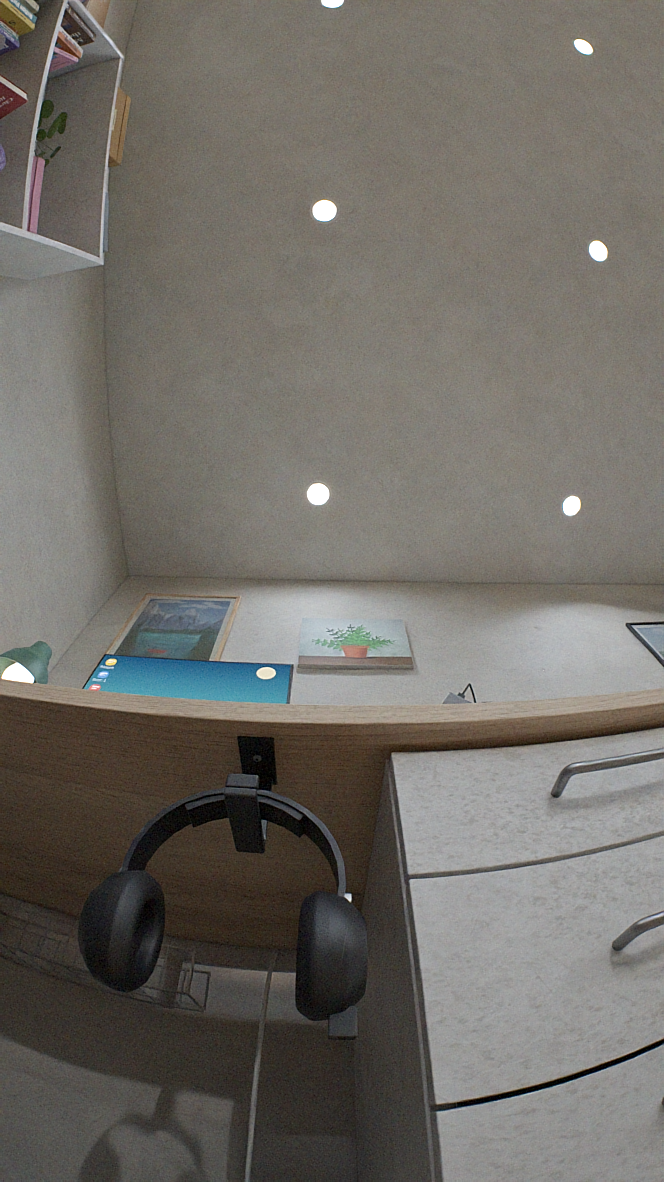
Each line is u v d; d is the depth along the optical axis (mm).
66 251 888
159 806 426
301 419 1882
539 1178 67
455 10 1011
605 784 327
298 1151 319
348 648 1642
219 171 1421
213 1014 556
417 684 1491
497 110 1274
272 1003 589
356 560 2151
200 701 390
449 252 1583
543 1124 100
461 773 353
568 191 1425
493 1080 132
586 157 1337
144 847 271
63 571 1552
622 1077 112
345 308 1690
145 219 1493
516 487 2005
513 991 183
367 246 1580
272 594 2046
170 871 488
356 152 1398
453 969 202
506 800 324
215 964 563
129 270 1586
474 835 296
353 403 1855
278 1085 438
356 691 1455
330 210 1510
